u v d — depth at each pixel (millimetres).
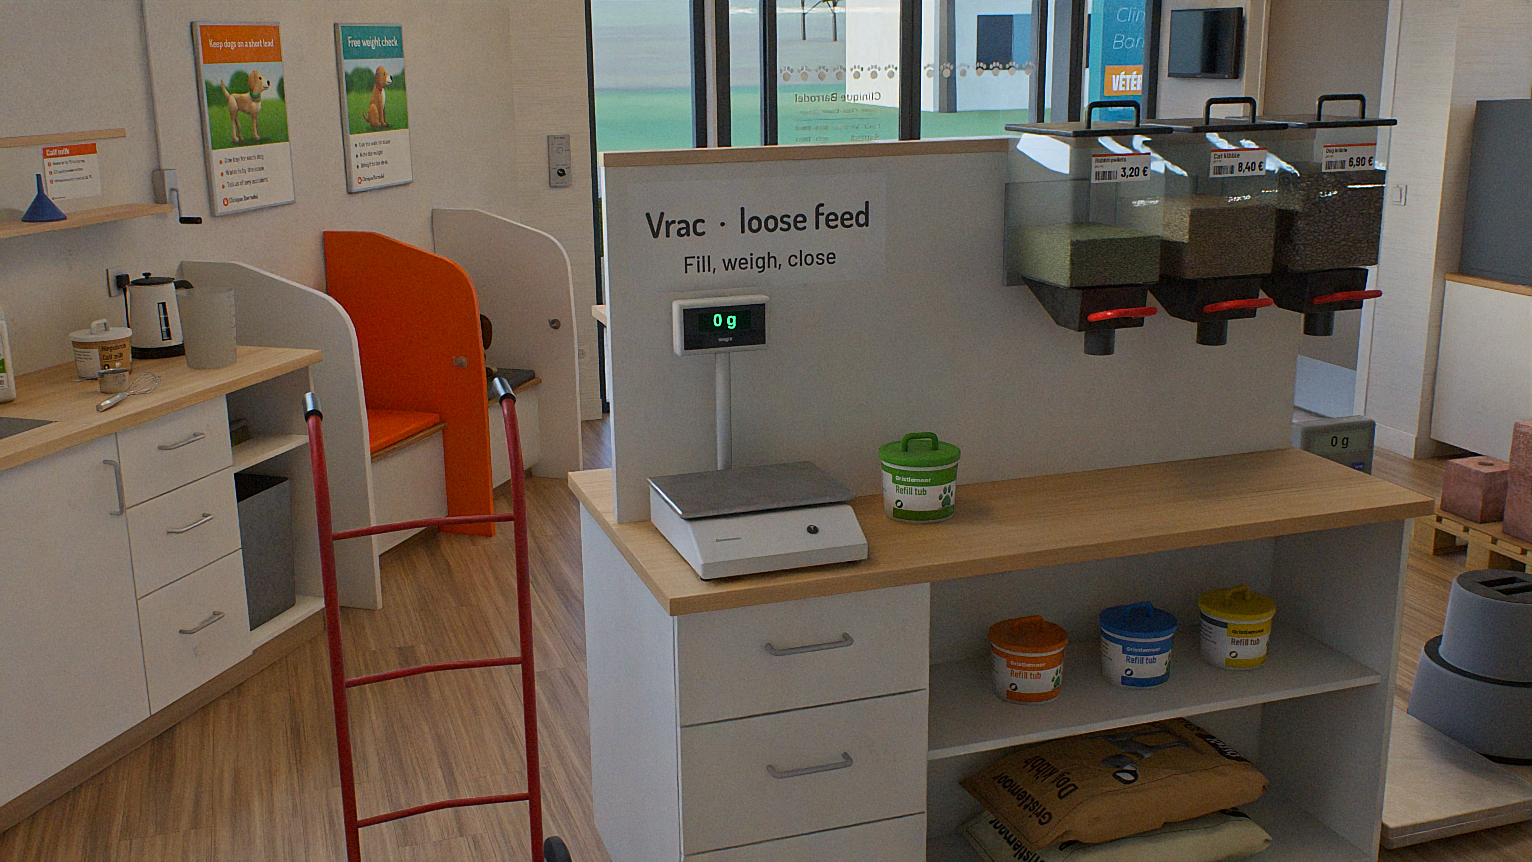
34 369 4286
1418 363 6445
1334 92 6941
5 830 3574
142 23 4622
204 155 4932
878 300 2915
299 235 5449
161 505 3925
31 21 4209
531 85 6934
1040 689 2939
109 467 3736
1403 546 2985
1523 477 4962
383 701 4253
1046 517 2854
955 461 2813
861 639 2621
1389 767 3618
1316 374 7238
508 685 4347
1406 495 2958
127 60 4572
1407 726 3830
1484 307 6149
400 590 5117
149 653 3920
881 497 2993
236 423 4501
